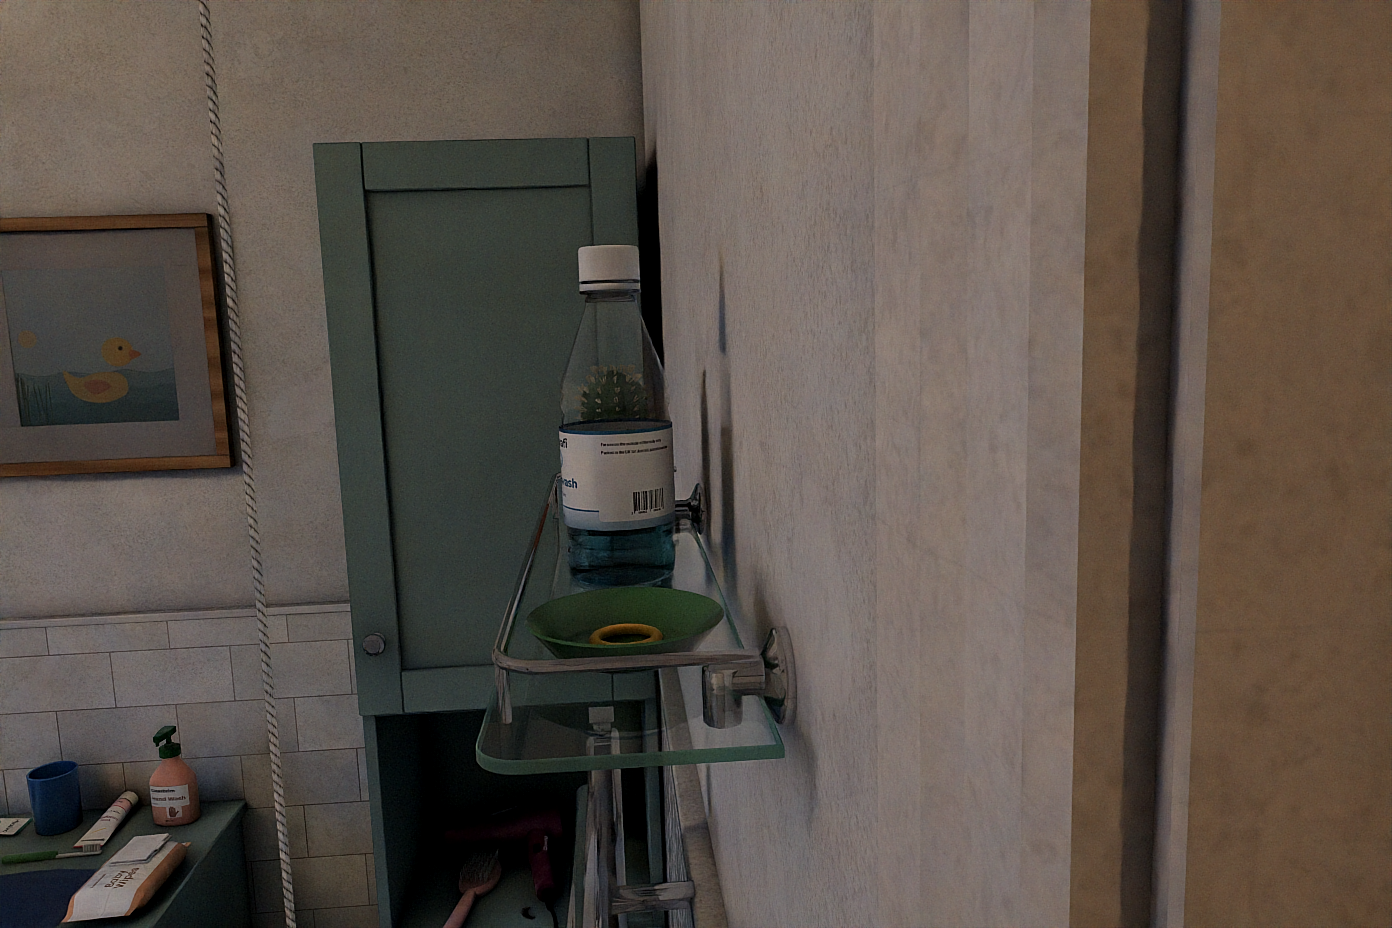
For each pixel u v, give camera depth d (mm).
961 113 161
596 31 1701
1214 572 135
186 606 1784
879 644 209
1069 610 142
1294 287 130
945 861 183
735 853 731
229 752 1804
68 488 1740
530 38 1695
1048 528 143
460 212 1362
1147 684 143
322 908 1857
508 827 1716
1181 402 134
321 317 1732
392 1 1670
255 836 1829
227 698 1790
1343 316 131
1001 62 147
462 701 1450
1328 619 137
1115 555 140
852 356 315
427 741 1820
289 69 1673
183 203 1690
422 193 1355
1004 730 158
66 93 1653
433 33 1682
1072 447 138
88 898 1451
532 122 1714
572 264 1383
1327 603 137
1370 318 132
